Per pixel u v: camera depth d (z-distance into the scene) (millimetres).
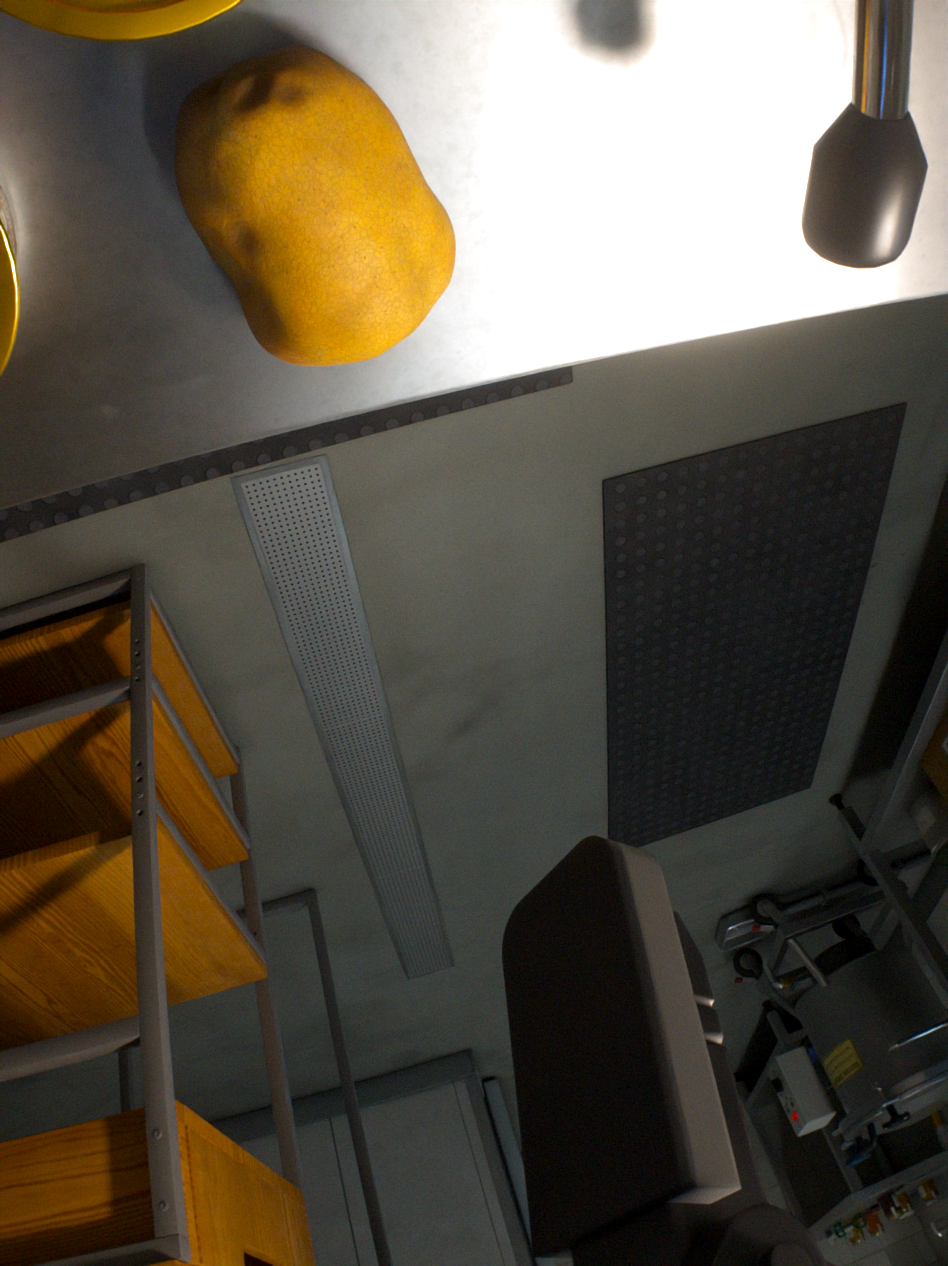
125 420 280
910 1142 3667
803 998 2677
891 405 1520
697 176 275
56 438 276
